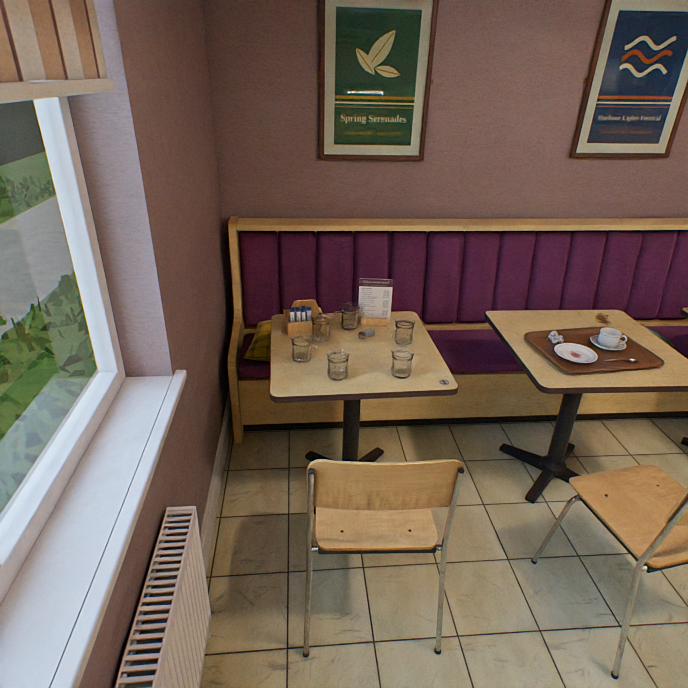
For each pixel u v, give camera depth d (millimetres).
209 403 2264
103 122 1261
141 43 1359
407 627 1846
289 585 1981
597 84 2619
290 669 1709
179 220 1747
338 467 1386
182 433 1729
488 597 1960
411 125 2627
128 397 1497
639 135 2756
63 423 1379
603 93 2641
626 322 2435
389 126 2620
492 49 2514
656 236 2914
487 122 2668
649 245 2927
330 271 2814
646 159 2834
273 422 2725
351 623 1853
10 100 758
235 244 2662
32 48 850
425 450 2708
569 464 2643
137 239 1400
